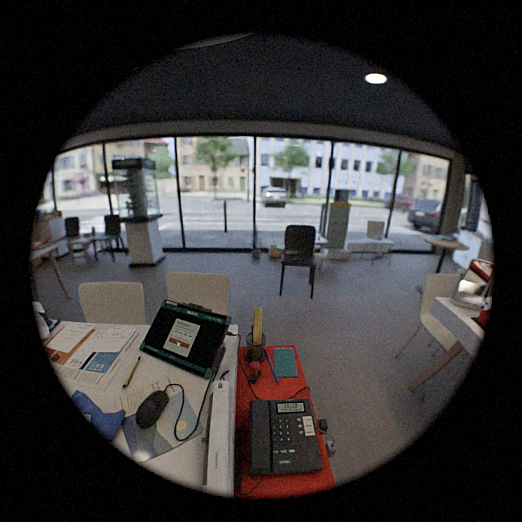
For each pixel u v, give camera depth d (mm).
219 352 624
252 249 4023
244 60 1623
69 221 3722
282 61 1629
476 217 3394
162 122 3349
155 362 643
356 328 2004
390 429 1051
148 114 2913
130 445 385
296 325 2045
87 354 638
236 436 530
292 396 653
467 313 911
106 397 499
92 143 3386
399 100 2108
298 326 2031
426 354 1620
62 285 2219
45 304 2140
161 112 2888
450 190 4021
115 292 1125
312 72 1793
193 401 524
